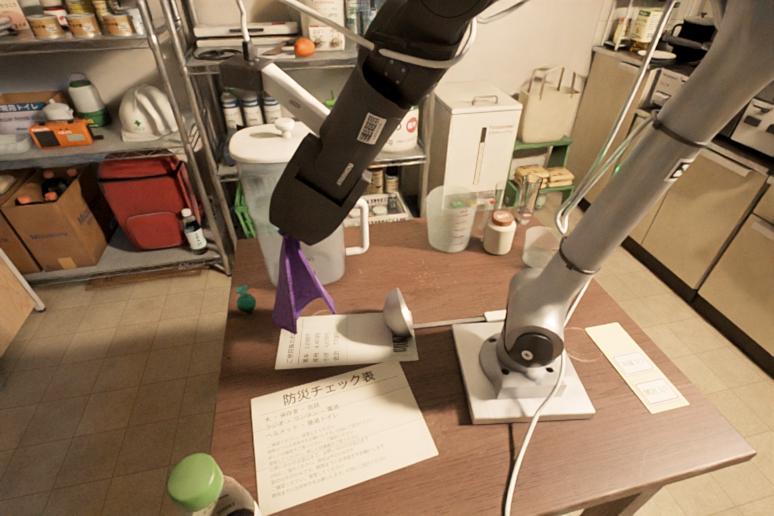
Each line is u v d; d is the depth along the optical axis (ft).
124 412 4.127
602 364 1.902
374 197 6.371
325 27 4.423
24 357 4.656
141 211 5.210
